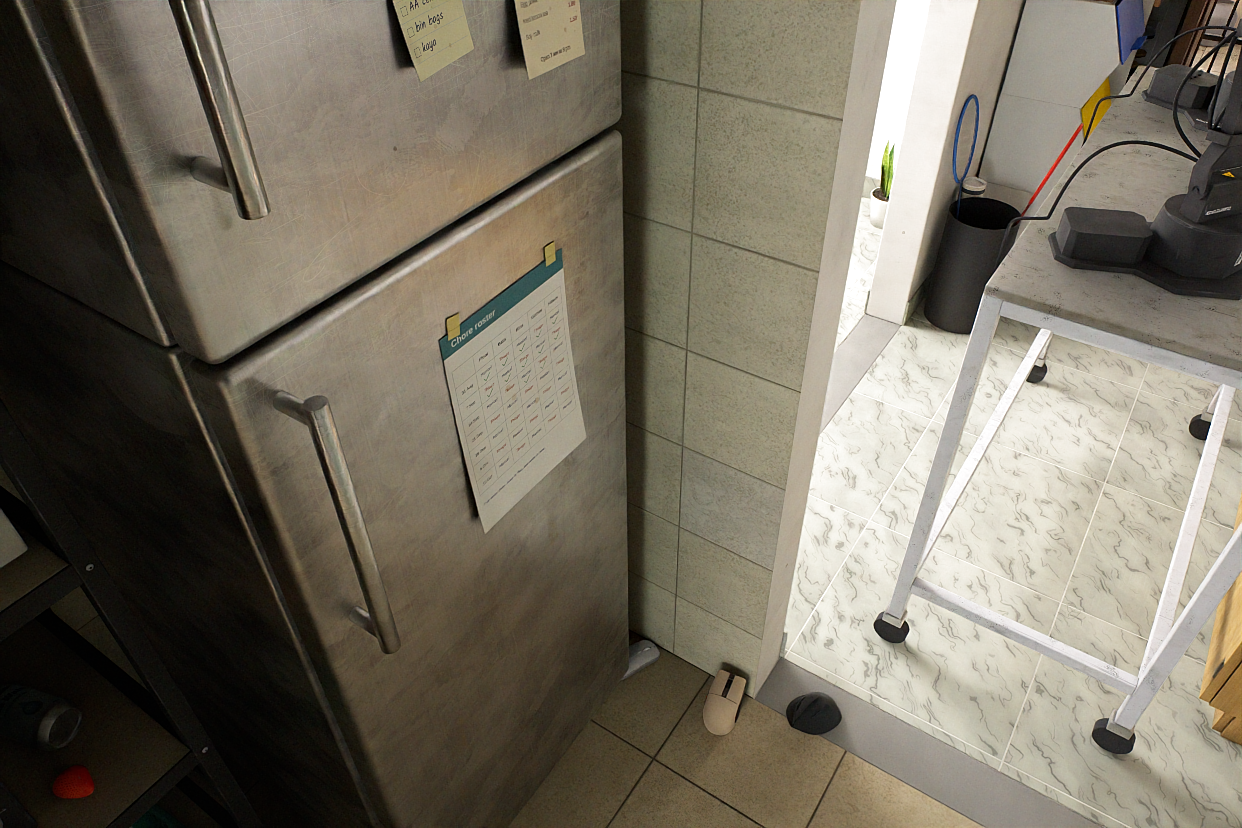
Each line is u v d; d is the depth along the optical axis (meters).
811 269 1.140
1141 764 1.669
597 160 1.031
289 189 0.688
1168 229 1.298
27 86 0.602
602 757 1.699
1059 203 1.497
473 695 1.259
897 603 1.797
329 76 0.682
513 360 1.032
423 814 1.262
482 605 1.186
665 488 1.568
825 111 1.008
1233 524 2.117
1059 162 2.447
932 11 2.210
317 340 0.769
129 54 0.553
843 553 2.071
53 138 0.624
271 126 0.655
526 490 1.147
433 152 0.804
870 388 2.530
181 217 0.621
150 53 0.563
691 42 1.056
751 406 1.335
